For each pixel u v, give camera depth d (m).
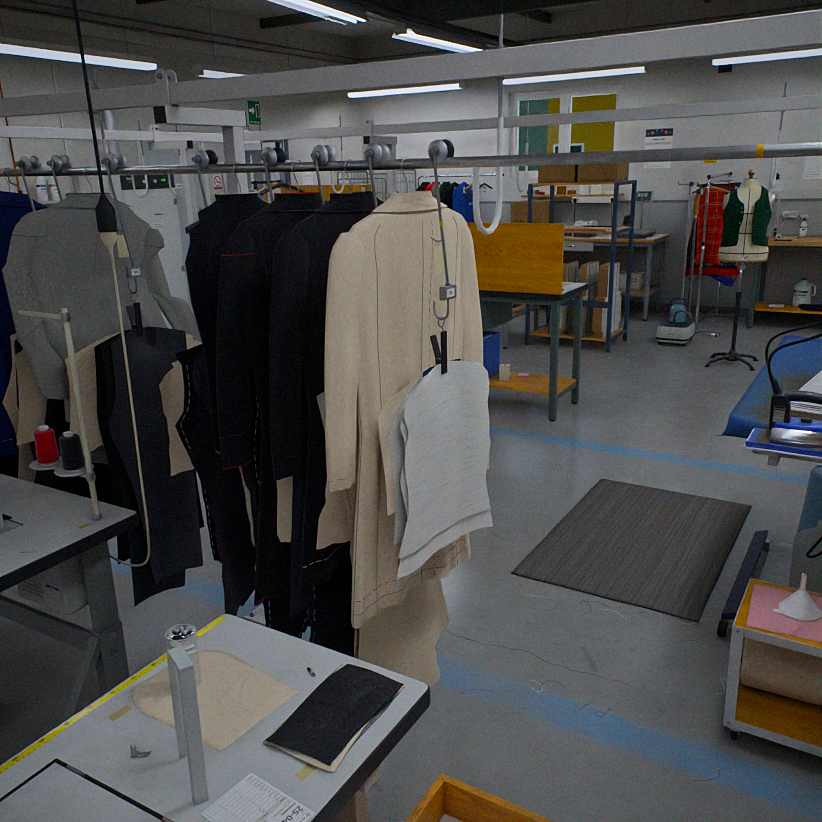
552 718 2.595
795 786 2.306
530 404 5.949
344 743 1.369
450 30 7.330
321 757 1.341
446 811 1.587
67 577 2.335
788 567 3.416
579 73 8.344
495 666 2.866
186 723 1.219
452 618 3.174
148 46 7.750
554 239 5.163
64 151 7.126
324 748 1.360
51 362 2.510
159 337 2.654
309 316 1.982
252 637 1.708
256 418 2.242
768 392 2.936
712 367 6.848
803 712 2.455
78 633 2.505
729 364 6.930
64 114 7.084
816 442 2.362
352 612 2.082
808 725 2.400
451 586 3.413
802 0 7.927
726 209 6.558
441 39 7.163
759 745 2.464
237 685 1.550
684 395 6.066
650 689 2.726
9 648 3.074
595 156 1.686
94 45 7.255
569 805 2.250
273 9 8.474
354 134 5.186
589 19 8.978
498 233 5.355
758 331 8.187
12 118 6.691
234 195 2.183
